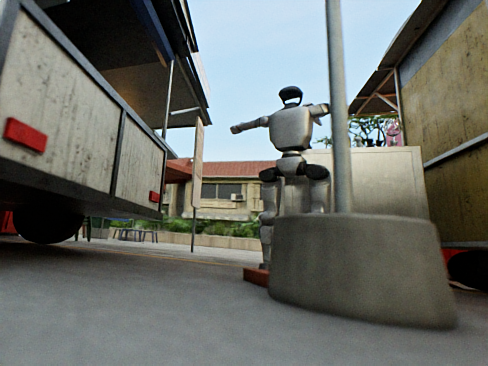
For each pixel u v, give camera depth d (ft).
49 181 3.155
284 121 5.604
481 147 4.381
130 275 3.240
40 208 6.198
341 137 2.771
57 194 3.389
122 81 9.814
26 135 2.842
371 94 8.668
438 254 2.122
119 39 7.697
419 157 5.124
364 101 9.331
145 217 6.140
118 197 4.720
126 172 5.163
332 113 2.882
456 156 4.932
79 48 8.223
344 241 2.183
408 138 6.540
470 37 4.656
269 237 5.366
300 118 5.428
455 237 4.929
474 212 4.505
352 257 2.128
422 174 5.045
